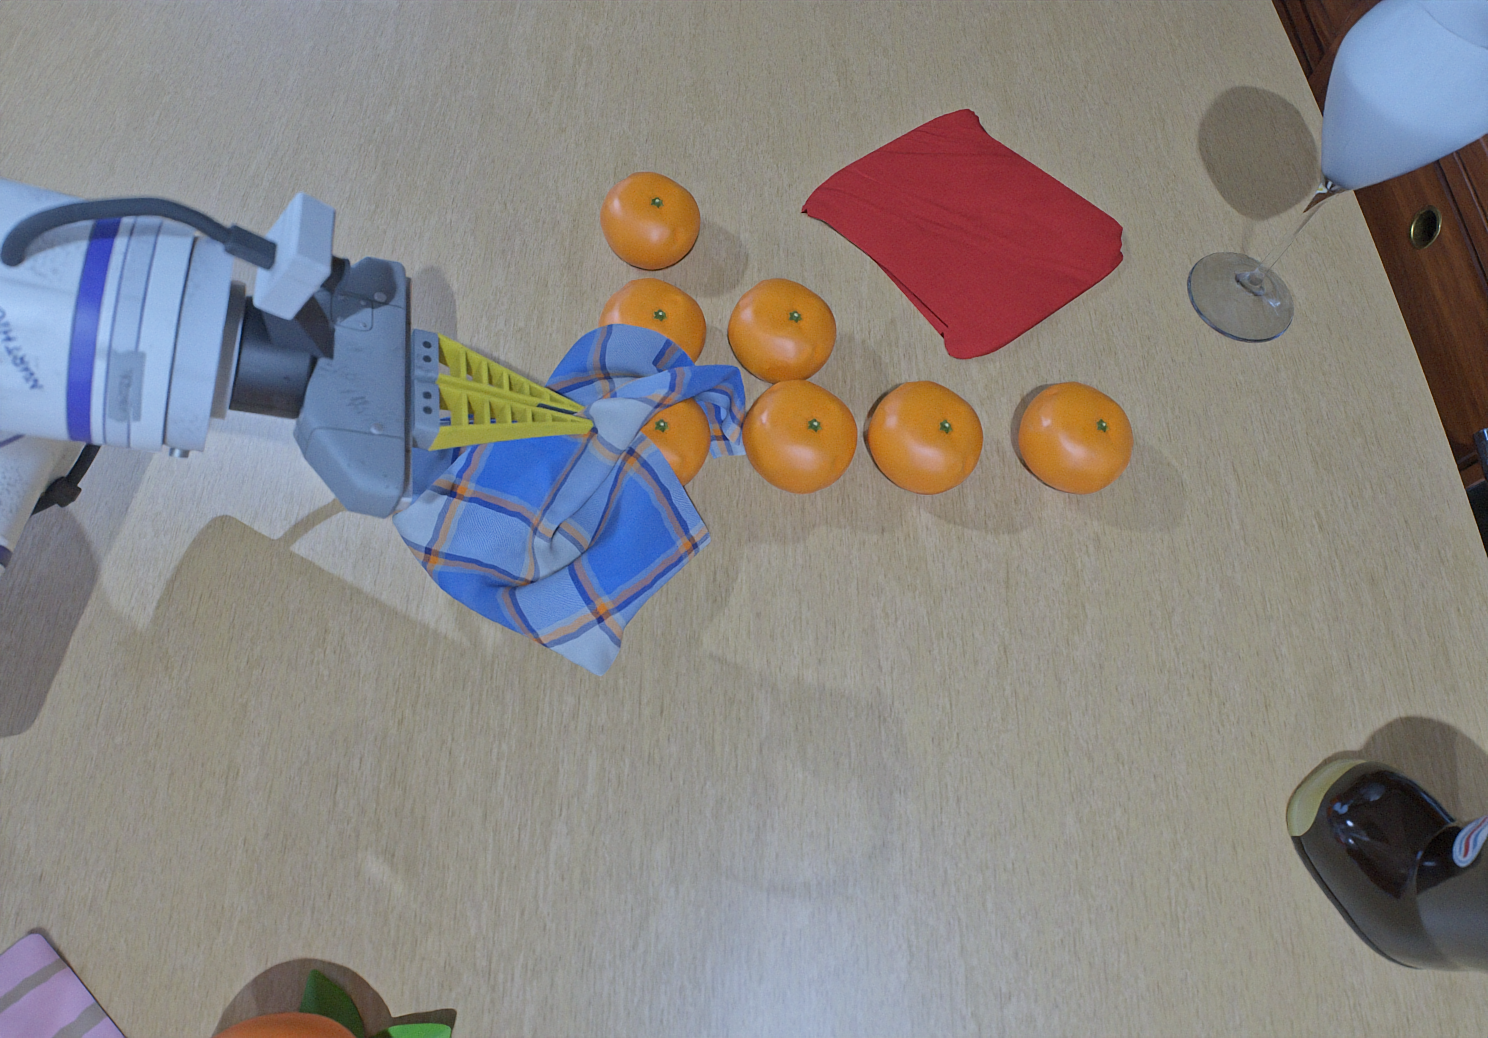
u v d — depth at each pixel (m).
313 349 0.338
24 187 0.275
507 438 0.421
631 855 0.419
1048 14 0.664
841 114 0.618
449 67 0.648
